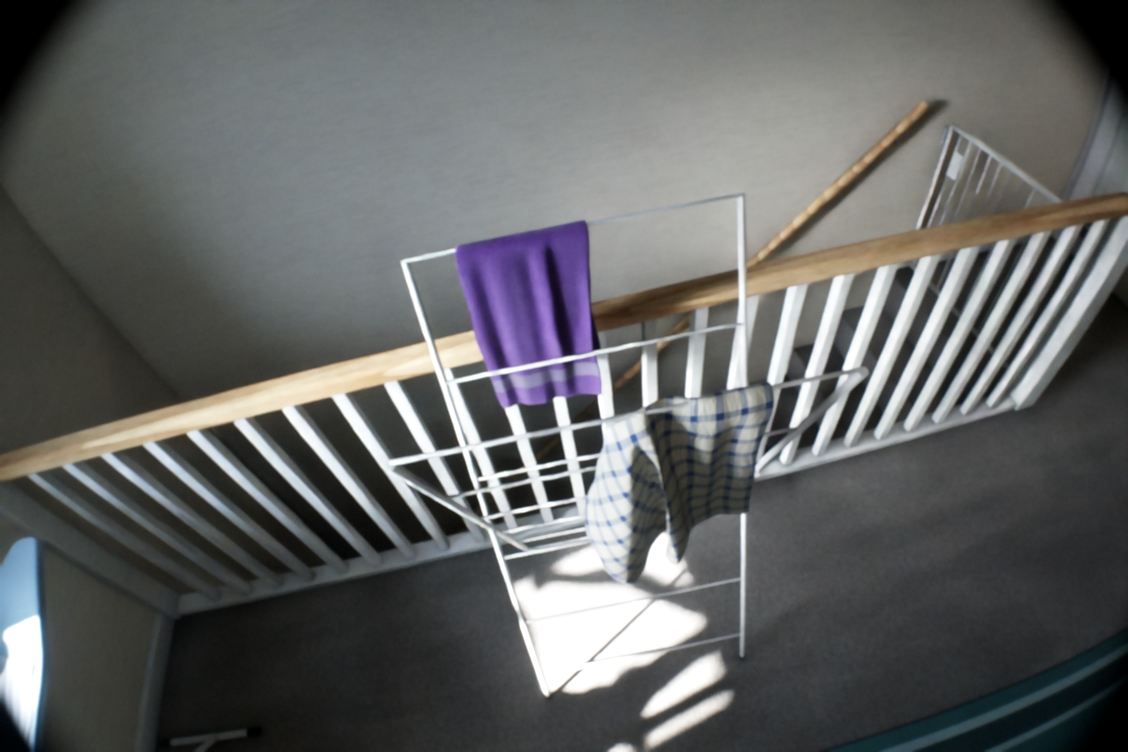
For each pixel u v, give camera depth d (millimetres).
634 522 787
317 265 2022
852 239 2445
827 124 1990
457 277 2190
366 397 2585
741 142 1989
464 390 2682
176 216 1757
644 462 738
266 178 1740
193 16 1345
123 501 1437
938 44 1805
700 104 1852
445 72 1622
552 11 1550
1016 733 1363
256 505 2771
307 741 1631
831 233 2396
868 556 1782
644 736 1542
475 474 1191
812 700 1536
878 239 1310
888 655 1578
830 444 2033
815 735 1475
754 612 1724
